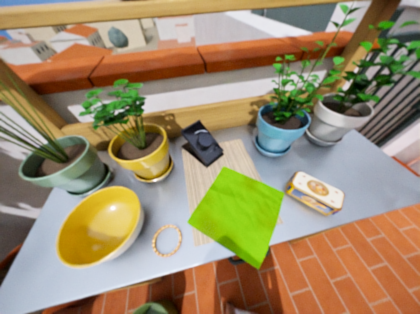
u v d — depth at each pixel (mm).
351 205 345
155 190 389
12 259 727
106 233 319
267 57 429
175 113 450
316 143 468
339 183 382
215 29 1314
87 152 323
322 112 399
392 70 294
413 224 1063
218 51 464
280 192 371
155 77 404
